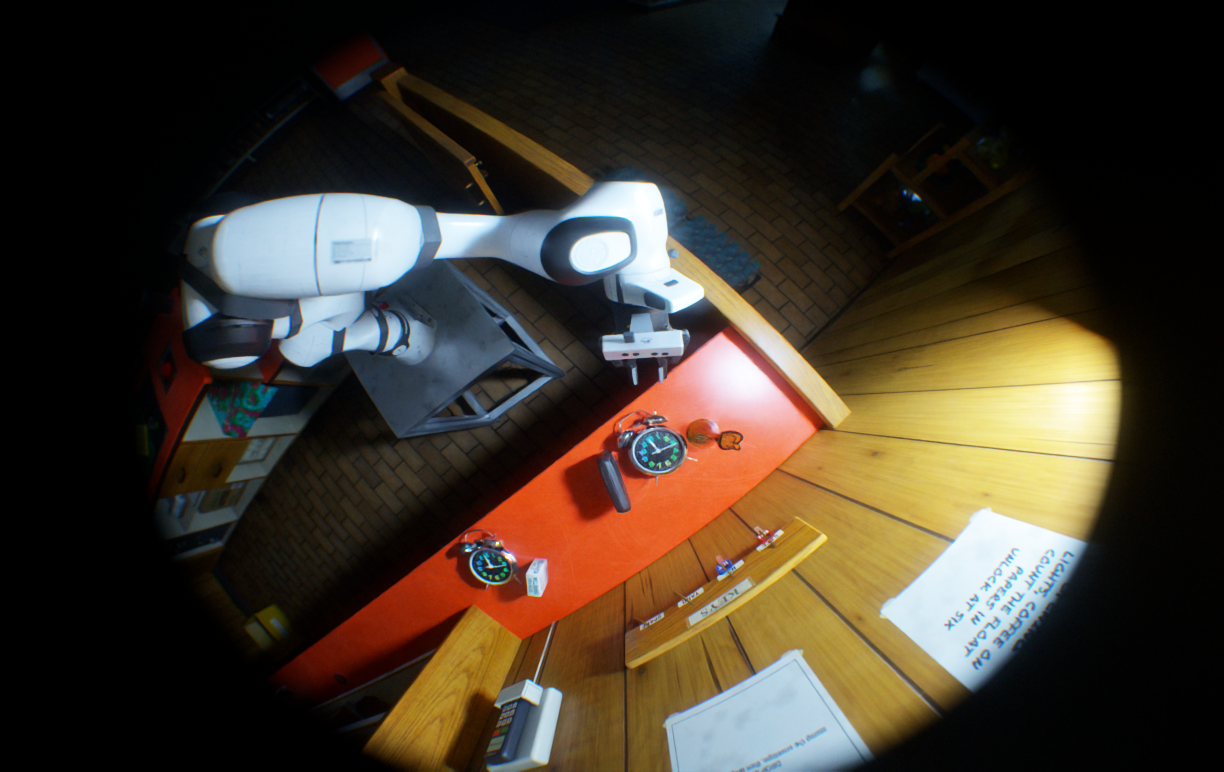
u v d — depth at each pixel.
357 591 1.616
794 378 0.717
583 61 1.795
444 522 1.644
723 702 0.264
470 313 0.871
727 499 0.765
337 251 0.219
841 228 1.722
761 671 0.281
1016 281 0.476
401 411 0.859
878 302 1.254
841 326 1.420
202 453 0.933
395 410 0.859
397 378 0.863
